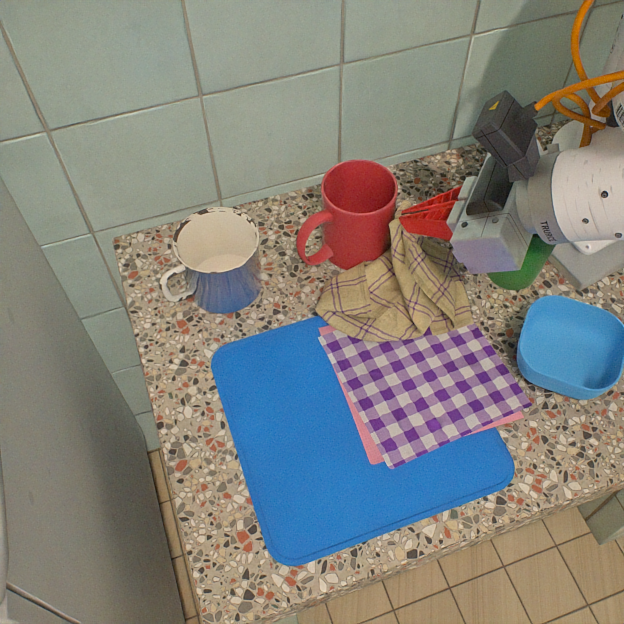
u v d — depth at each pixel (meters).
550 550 1.173
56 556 0.484
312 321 0.725
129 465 0.935
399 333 0.695
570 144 0.749
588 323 0.700
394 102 0.780
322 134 0.781
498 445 0.645
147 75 0.643
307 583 0.577
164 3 0.593
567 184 0.528
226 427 0.658
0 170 0.671
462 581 1.145
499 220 0.562
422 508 0.611
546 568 1.156
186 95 0.676
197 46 0.637
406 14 0.689
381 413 0.662
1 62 0.584
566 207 0.532
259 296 0.745
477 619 1.111
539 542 1.181
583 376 0.683
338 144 0.804
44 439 0.544
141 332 0.719
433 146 0.865
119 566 0.680
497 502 0.616
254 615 0.563
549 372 0.686
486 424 0.655
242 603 0.568
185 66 0.649
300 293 0.748
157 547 0.966
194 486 0.625
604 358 0.688
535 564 1.160
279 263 0.771
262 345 0.708
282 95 0.717
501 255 0.568
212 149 0.744
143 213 0.783
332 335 0.712
